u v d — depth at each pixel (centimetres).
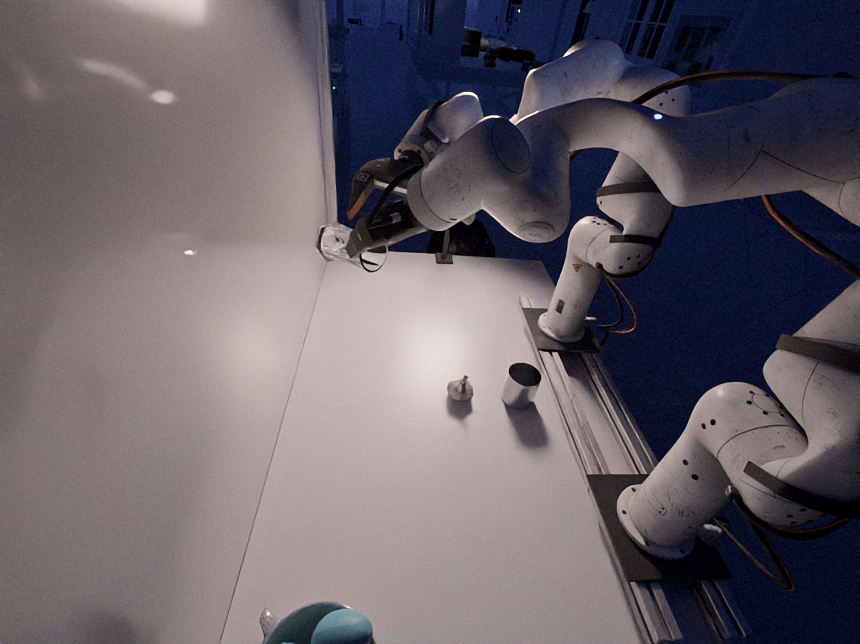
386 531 68.1
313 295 112.1
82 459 28.3
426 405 90.2
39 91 23.8
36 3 23.3
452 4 404.4
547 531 70.9
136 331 33.8
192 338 43.6
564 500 75.8
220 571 53.9
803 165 33.9
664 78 69.8
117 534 32.4
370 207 359.9
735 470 47.8
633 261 84.5
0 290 21.9
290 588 60.3
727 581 142.2
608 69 69.5
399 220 49.4
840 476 39.4
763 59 313.4
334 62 329.0
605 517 69.1
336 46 322.3
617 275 85.6
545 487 77.5
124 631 33.8
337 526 67.9
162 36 35.8
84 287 27.9
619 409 90.7
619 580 65.8
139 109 33.1
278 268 76.0
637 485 73.5
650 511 63.8
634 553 64.9
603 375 98.5
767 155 34.3
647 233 80.7
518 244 332.2
